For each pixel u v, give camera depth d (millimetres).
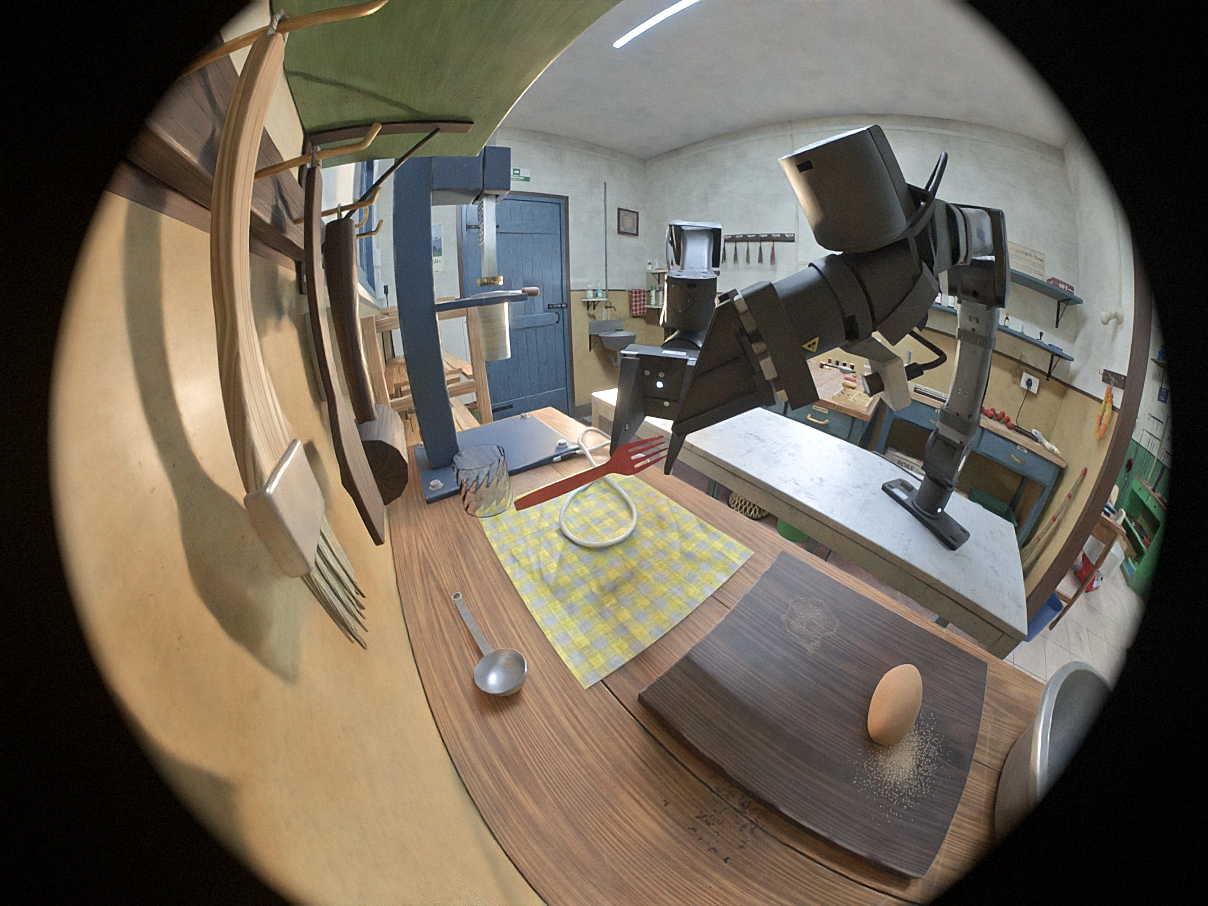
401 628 234
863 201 93
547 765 148
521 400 2655
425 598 287
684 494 476
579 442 621
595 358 2981
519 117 1497
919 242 111
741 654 215
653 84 1154
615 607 294
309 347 190
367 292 731
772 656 207
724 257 2157
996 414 840
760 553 352
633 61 927
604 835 96
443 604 284
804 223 1604
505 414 2620
